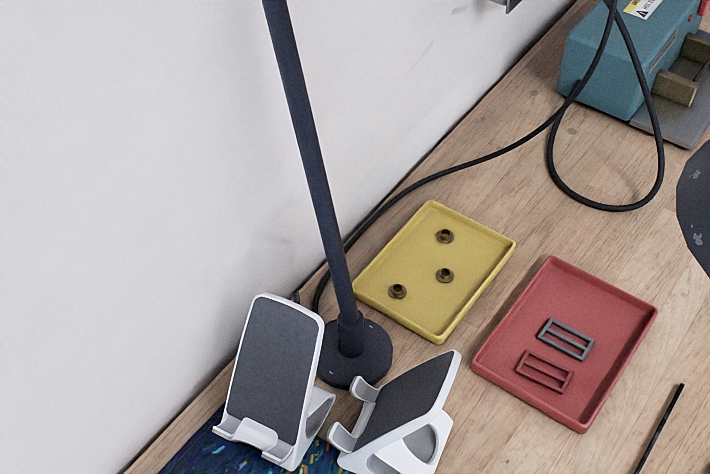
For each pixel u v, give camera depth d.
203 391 0.790
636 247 0.896
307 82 0.719
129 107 0.552
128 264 0.627
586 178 0.963
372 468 0.718
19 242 0.524
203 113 0.620
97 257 0.594
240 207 0.721
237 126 0.663
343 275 0.720
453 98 1.005
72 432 0.665
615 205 0.935
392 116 0.888
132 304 0.654
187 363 0.766
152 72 0.555
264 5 0.550
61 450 0.663
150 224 0.627
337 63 0.746
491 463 0.739
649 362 0.803
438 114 0.989
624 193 0.947
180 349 0.745
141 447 0.766
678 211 0.410
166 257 0.663
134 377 0.703
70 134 0.519
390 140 0.911
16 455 0.618
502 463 0.739
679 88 1.007
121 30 0.515
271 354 0.703
